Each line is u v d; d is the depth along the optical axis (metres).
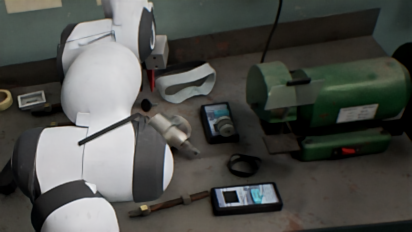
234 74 1.383
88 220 0.602
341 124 1.074
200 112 1.304
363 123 1.069
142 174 0.631
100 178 0.643
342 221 1.005
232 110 1.286
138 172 0.631
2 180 1.222
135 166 0.630
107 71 0.668
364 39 1.381
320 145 1.085
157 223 1.087
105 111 0.668
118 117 0.669
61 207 0.619
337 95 1.003
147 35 0.933
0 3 1.356
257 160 1.156
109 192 0.653
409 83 0.994
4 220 1.176
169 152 0.657
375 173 1.069
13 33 1.426
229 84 1.358
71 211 0.609
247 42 1.406
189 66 1.432
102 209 0.617
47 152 0.660
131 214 1.097
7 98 1.467
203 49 1.424
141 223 1.095
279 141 1.045
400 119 1.075
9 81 1.515
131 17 0.931
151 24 0.943
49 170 0.655
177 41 1.405
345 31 1.377
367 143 1.074
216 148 1.206
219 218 1.066
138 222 1.099
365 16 1.342
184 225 1.070
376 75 0.995
